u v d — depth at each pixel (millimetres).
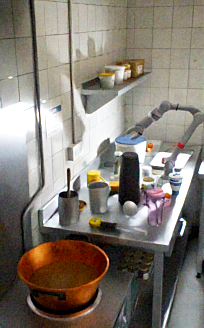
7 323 1698
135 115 3651
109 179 2805
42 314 1732
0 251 1831
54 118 2231
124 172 2320
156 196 2097
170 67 3429
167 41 3372
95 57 2775
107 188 2283
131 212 2208
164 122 3592
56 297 1670
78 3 2415
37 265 1926
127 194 2350
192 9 3242
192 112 2622
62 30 2230
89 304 1772
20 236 1995
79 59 2504
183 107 2604
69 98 2413
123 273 2014
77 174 2639
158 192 2131
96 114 2916
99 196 2267
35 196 2079
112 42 3105
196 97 3442
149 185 2698
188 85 3431
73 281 1830
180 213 2389
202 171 2940
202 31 3270
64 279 1845
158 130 3631
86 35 2577
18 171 1910
